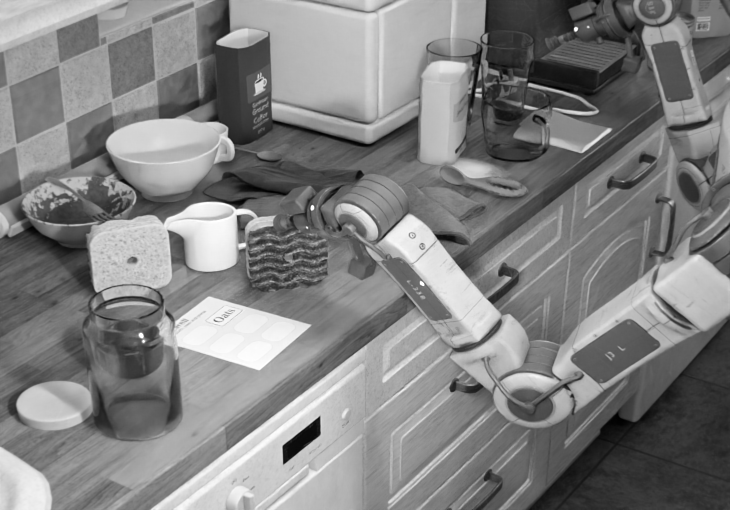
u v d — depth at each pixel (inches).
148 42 88.89
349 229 64.50
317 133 92.15
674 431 121.67
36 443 62.65
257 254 73.14
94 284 72.97
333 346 70.08
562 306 96.43
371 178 65.15
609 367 65.57
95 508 58.77
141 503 60.31
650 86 99.97
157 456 62.00
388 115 90.73
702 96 86.28
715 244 59.65
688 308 61.70
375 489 81.08
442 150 87.43
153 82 90.71
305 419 70.83
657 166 103.68
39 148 83.71
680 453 118.91
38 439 62.92
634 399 118.98
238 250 76.87
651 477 116.02
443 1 91.54
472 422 90.46
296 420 70.17
